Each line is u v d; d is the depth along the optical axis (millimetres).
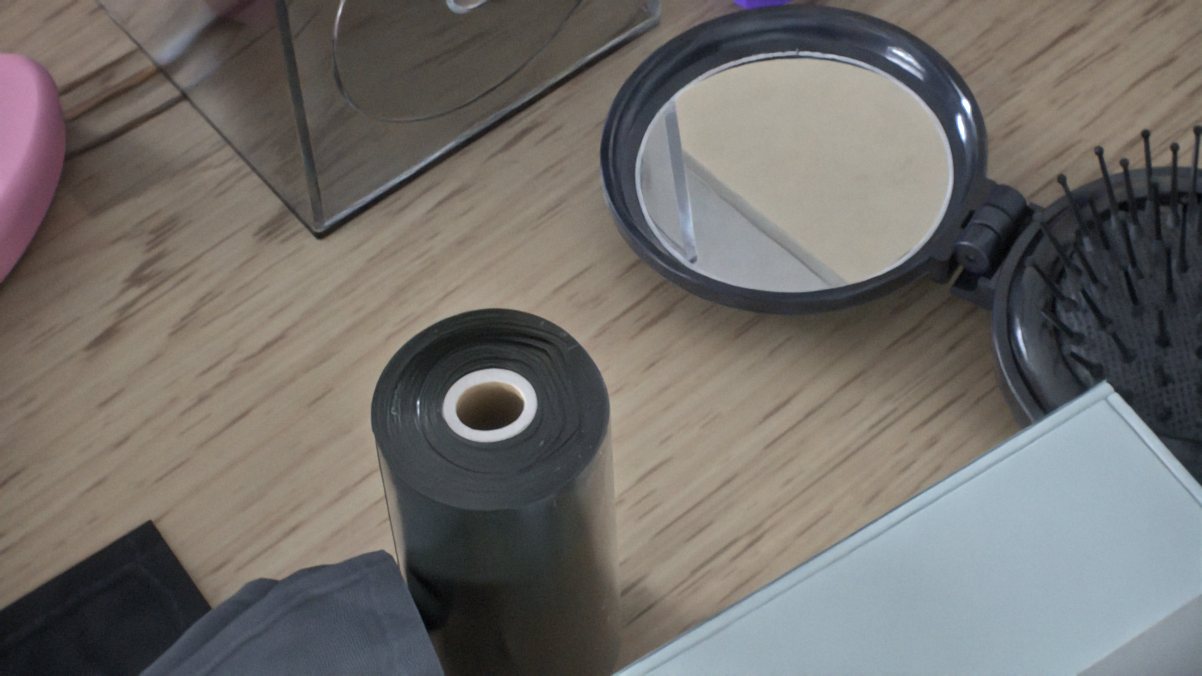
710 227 451
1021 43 482
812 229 449
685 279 437
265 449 437
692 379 442
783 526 426
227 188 468
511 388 367
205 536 428
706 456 434
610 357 445
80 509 431
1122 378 415
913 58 466
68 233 463
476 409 371
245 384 444
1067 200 441
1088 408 377
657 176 458
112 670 412
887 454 433
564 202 464
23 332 452
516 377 367
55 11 494
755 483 430
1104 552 363
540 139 472
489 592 373
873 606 360
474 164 469
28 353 449
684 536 425
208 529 428
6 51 488
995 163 466
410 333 449
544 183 466
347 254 459
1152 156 466
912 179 454
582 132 473
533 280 455
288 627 372
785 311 435
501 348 370
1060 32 483
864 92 466
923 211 450
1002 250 440
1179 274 421
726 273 445
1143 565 362
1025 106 473
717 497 429
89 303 455
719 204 454
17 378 446
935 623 358
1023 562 363
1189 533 365
